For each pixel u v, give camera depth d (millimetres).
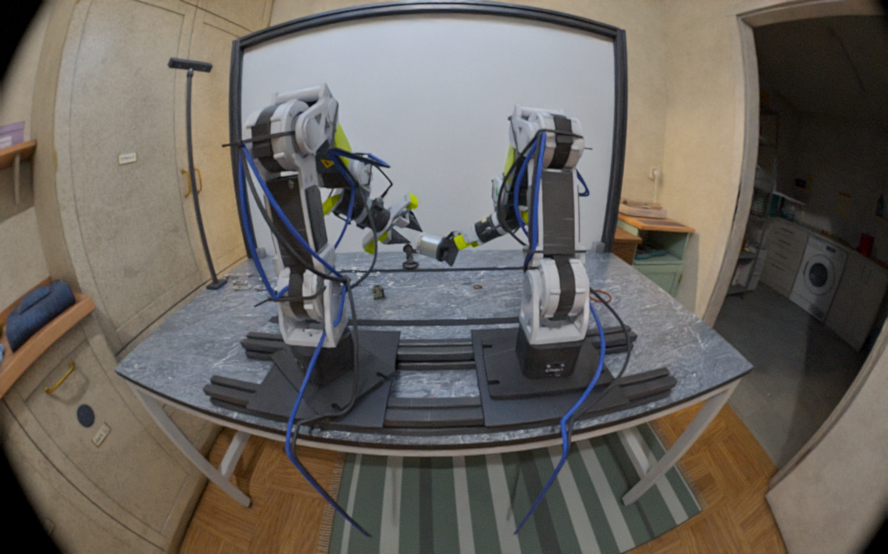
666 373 357
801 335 1224
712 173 1040
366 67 733
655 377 356
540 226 339
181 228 724
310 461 832
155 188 566
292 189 267
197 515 423
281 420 309
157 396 302
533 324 332
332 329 322
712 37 738
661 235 1469
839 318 1000
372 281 762
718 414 904
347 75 737
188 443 422
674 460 503
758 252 1741
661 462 543
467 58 747
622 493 694
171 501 341
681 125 1203
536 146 303
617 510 634
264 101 730
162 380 308
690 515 508
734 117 804
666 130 1346
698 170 1142
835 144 1018
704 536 402
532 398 336
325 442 311
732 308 1811
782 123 1566
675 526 493
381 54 720
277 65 683
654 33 1092
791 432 583
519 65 762
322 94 266
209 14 525
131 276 479
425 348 444
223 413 297
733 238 959
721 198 1003
